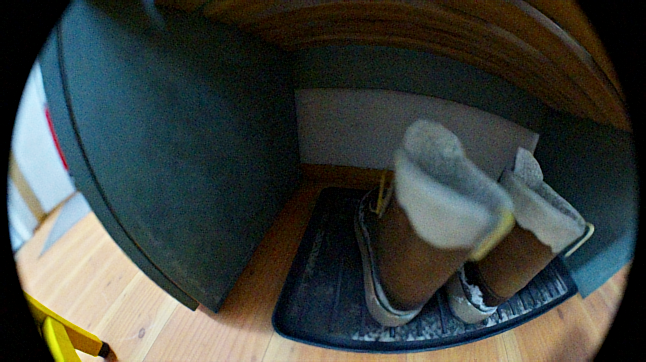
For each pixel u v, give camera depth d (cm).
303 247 28.7
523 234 7.7
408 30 15.9
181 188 13.6
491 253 11.8
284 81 32.9
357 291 22.2
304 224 36.6
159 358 8.0
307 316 19.0
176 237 13.0
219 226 20.1
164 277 10.8
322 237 32.6
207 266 17.4
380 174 48.7
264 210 32.6
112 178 5.9
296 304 20.6
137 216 8.4
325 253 29.1
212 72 14.1
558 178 15.5
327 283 23.7
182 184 13.7
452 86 27.6
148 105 7.9
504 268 9.4
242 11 10.6
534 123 20.7
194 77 11.9
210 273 17.8
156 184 10.5
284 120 36.7
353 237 32.3
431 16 10.2
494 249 11.5
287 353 14.4
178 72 9.7
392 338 15.1
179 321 14.6
